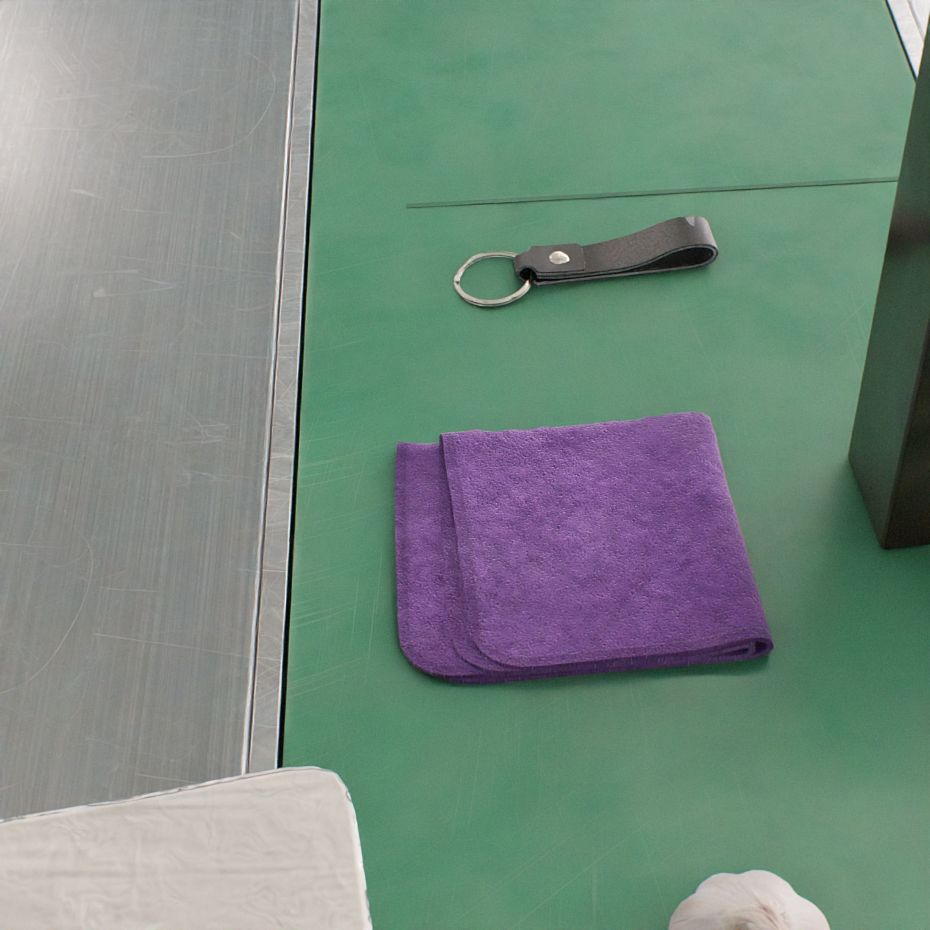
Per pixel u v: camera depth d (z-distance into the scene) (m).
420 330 0.726
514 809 0.560
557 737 0.579
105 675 0.608
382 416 0.691
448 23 0.891
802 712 0.582
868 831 0.549
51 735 0.592
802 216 0.768
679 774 0.567
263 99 0.854
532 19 0.890
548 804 0.561
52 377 0.718
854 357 0.703
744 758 0.570
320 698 0.595
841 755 0.570
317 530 0.649
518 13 0.895
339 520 0.652
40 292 0.757
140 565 0.644
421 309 0.735
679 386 0.695
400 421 0.688
